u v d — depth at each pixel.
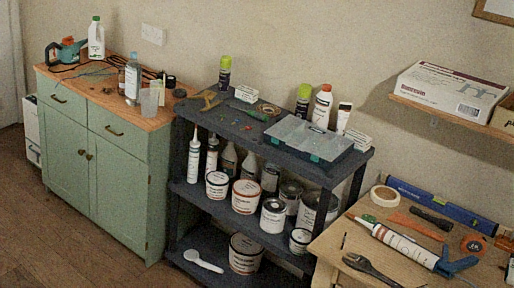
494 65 1.927
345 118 2.306
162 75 3.002
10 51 3.980
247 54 2.659
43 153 3.394
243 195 2.534
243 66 2.699
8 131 4.167
